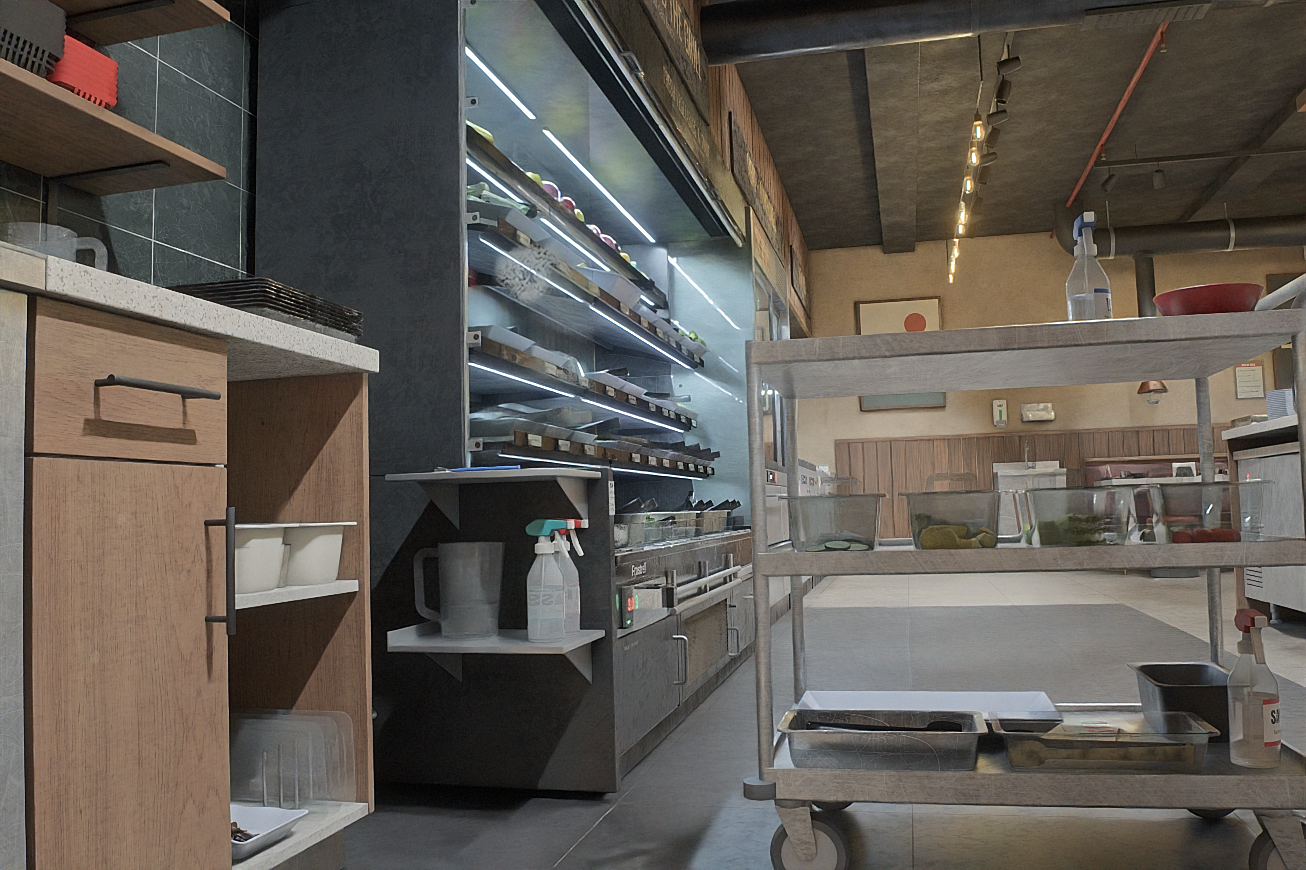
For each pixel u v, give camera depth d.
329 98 2.395
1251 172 7.236
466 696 2.222
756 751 2.552
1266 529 4.364
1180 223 8.001
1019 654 4.009
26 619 1.078
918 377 1.829
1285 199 8.224
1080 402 8.998
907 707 1.990
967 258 9.304
